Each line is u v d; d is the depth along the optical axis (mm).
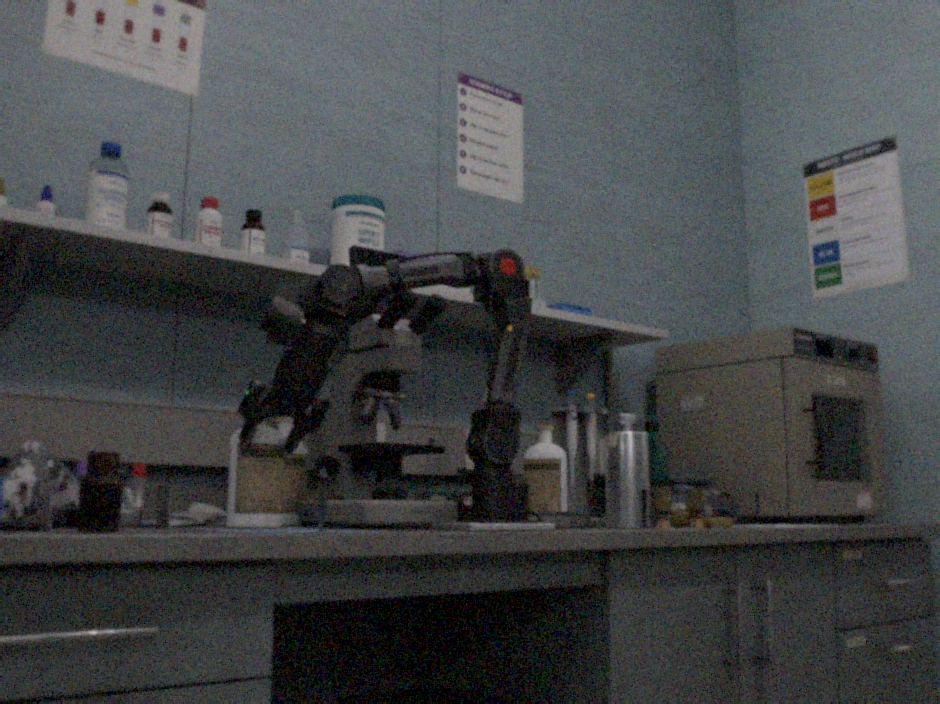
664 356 2421
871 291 2568
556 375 2331
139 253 1540
